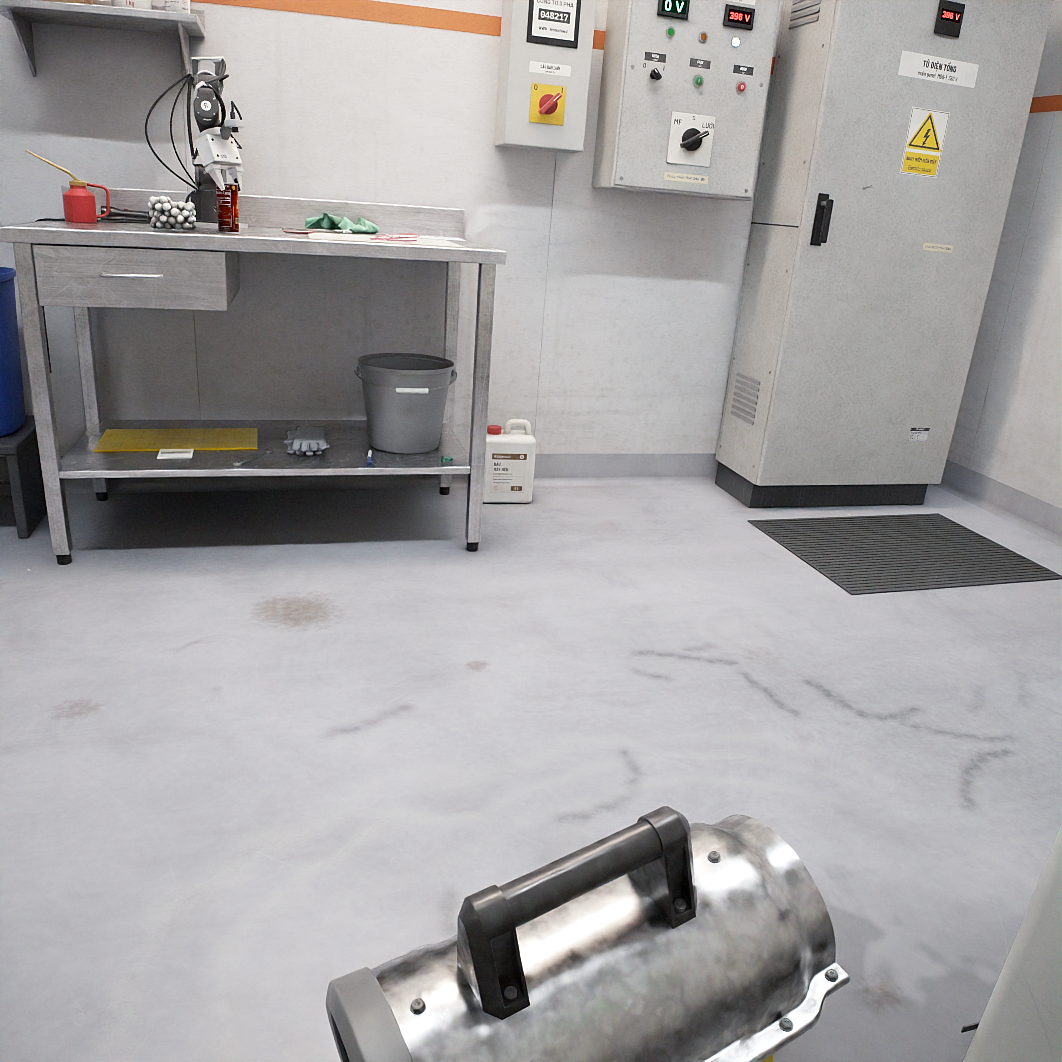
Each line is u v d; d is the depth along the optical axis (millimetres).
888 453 3080
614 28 2545
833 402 2937
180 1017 1027
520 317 2901
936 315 2915
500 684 1825
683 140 2602
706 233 2958
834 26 2462
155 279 1985
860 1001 1123
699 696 1838
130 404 2676
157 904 1190
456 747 1602
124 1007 1031
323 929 1176
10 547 2282
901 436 3067
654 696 1825
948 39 2555
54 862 1245
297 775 1487
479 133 2645
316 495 2858
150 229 2055
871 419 3005
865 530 2924
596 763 1587
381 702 1725
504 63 2510
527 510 2874
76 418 2648
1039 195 2999
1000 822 1498
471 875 1297
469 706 1736
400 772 1519
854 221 2704
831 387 2913
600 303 2955
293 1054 995
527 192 2751
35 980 1053
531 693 1800
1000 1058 279
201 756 1514
